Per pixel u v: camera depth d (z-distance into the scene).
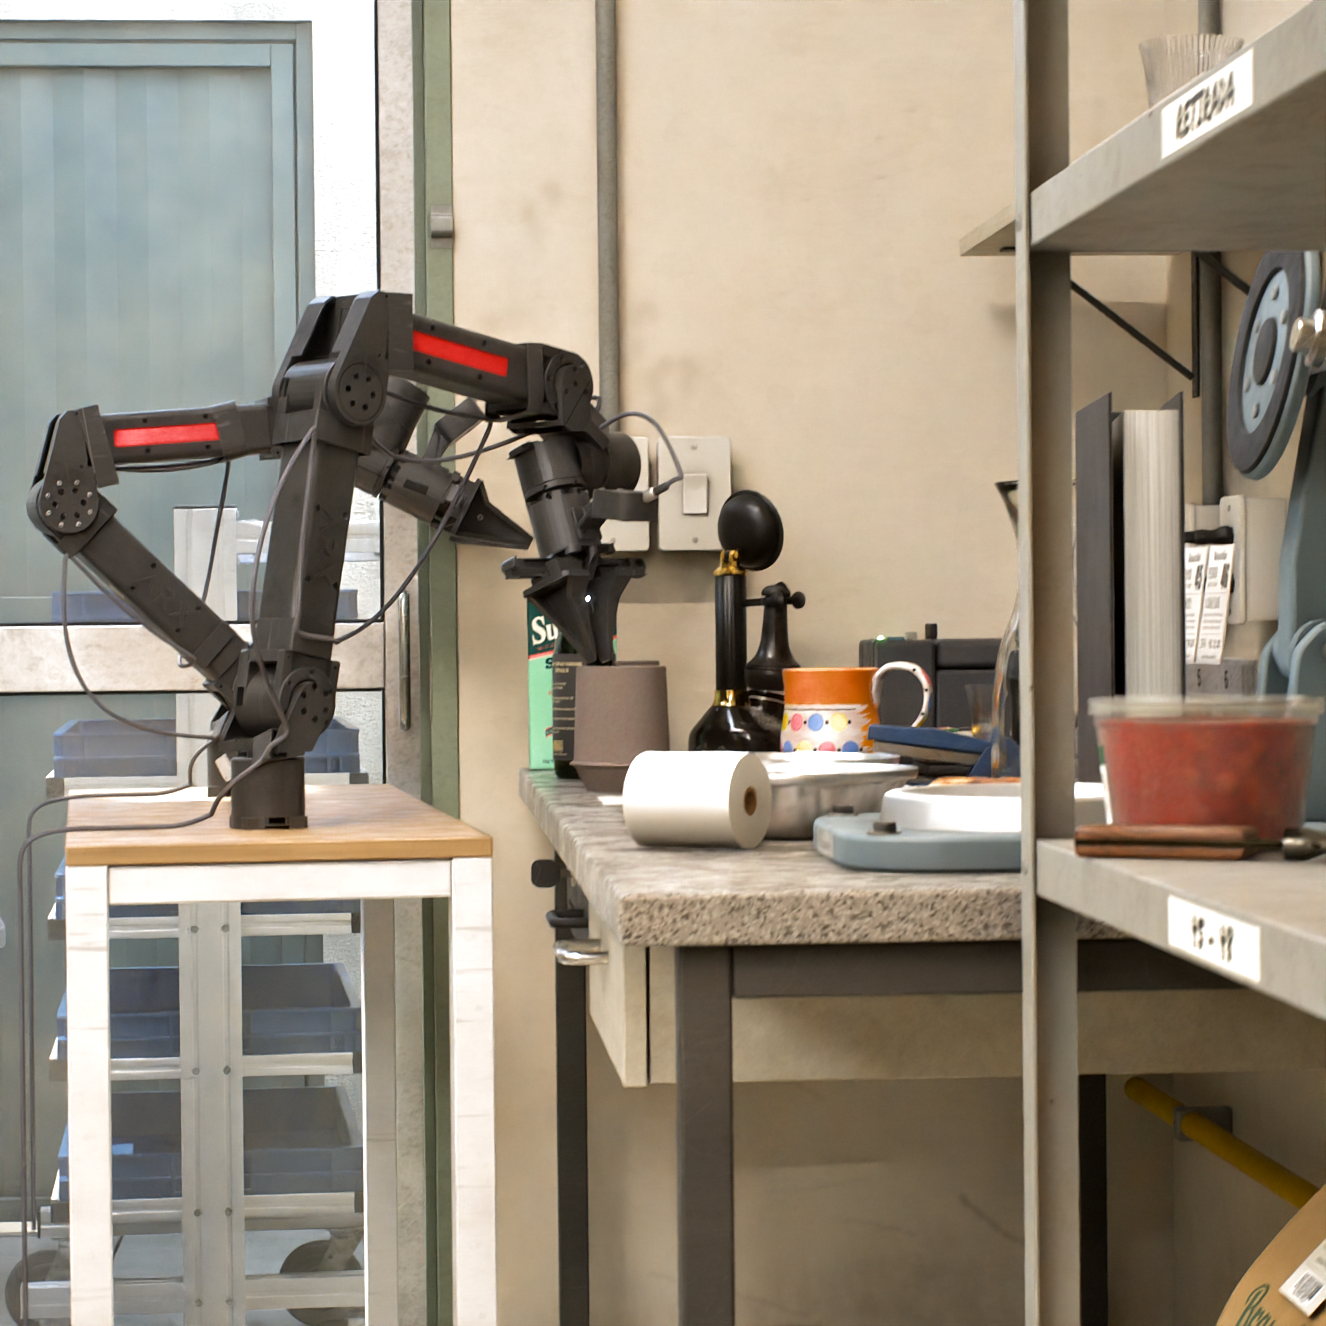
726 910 1.864
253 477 5.860
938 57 3.531
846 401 3.527
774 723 3.348
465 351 2.924
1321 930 1.288
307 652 2.795
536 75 3.498
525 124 3.498
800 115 3.520
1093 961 1.902
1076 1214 1.849
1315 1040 2.329
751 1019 2.299
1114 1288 3.559
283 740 2.762
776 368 3.521
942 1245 3.545
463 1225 2.650
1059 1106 1.848
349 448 2.823
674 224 3.511
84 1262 2.600
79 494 3.230
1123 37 3.545
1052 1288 1.848
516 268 3.499
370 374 2.826
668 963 2.294
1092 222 1.705
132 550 3.264
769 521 3.361
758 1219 3.529
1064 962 1.847
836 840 2.049
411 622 3.621
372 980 3.499
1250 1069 2.326
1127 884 1.589
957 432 3.536
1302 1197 2.856
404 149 3.615
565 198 3.502
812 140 3.521
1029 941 1.825
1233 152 1.451
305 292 5.838
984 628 3.541
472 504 3.335
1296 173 1.522
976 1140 3.546
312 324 2.865
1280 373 2.062
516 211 3.498
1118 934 1.882
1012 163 3.538
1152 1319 3.563
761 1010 2.299
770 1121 3.529
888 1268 3.540
